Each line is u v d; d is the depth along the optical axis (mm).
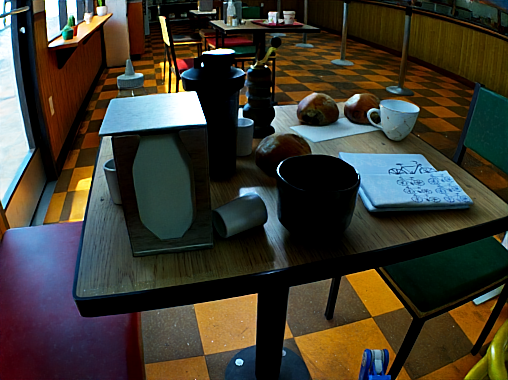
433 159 727
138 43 5179
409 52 5621
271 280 457
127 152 402
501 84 3864
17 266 851
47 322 708
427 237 506
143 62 5128
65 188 2096
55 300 766
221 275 447
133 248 466
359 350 1181
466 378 313
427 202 553
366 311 1332
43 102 1974
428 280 818
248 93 775
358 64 5078
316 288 1445
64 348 655
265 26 2610
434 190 593
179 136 406
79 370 615
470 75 4400
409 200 556
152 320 1297
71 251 916
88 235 509
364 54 5830
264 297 875
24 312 723
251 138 717
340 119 910
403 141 802
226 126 604
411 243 495
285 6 10559
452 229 521
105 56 4795
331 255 478
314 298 1399
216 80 550
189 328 1273
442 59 4891
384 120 782
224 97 575
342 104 1016
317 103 856
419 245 501
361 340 1217
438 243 512
